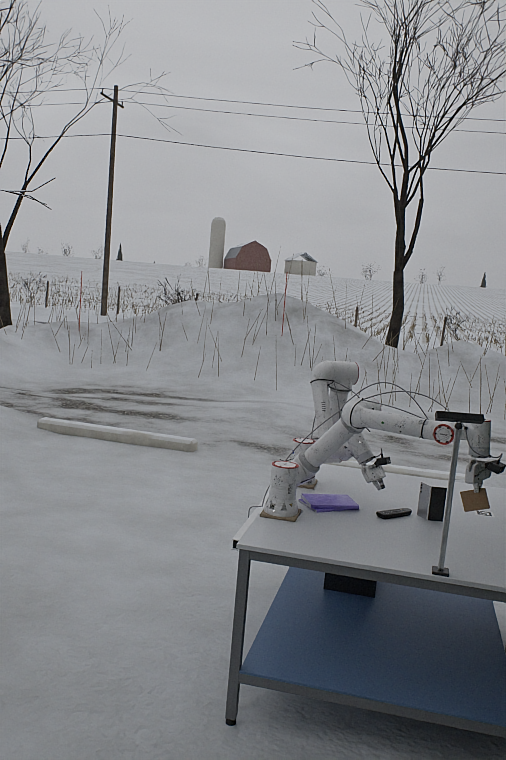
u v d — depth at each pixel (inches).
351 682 110.22
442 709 105.04
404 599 142.06
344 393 140.17
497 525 127.98
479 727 103.61
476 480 107.80
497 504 141.42
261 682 110.31
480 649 124.21
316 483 145.06
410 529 121.70
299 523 119.92
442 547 102.64
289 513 121.18
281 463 123.07
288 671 111.84
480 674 115.85
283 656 116.24
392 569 103.40
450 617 135.75
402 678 112.63
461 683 112.63
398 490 145.47
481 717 103.85
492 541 119.13
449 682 112.63
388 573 104.00
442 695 108.76
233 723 112.40
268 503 122.38
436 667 116.88
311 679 110.11
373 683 110.47
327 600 138.61
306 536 113.93
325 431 133.27
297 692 109.19
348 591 142.60
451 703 106.81
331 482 147.22
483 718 103.65
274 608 133.24
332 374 137.48
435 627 131.09
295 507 122.28
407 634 127.45
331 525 120.29
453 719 104.32
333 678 110.92
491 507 138.98
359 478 152.27
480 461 111.39
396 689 109.33
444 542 102.68
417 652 121.29
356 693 107.32
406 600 141.68
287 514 121.05
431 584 102.80
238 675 111.03
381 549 110.97
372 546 111.95
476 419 99.91
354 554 107.88
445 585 102.37
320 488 142.09
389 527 121.81
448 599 143.84
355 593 142.33
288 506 121.27
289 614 131.32
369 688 108.98
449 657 120.51
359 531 118.47
